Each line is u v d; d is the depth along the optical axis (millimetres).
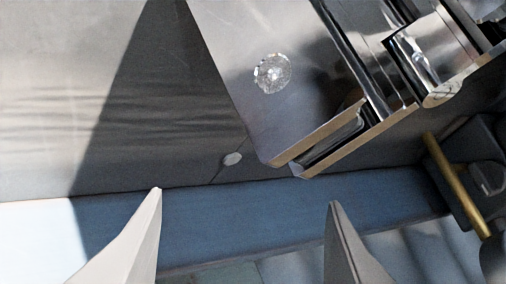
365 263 138
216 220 373
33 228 299
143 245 141
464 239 659
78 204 324
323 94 153
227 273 377
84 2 203
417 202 513
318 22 159
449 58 161
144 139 305
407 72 169
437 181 516
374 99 169
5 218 293
